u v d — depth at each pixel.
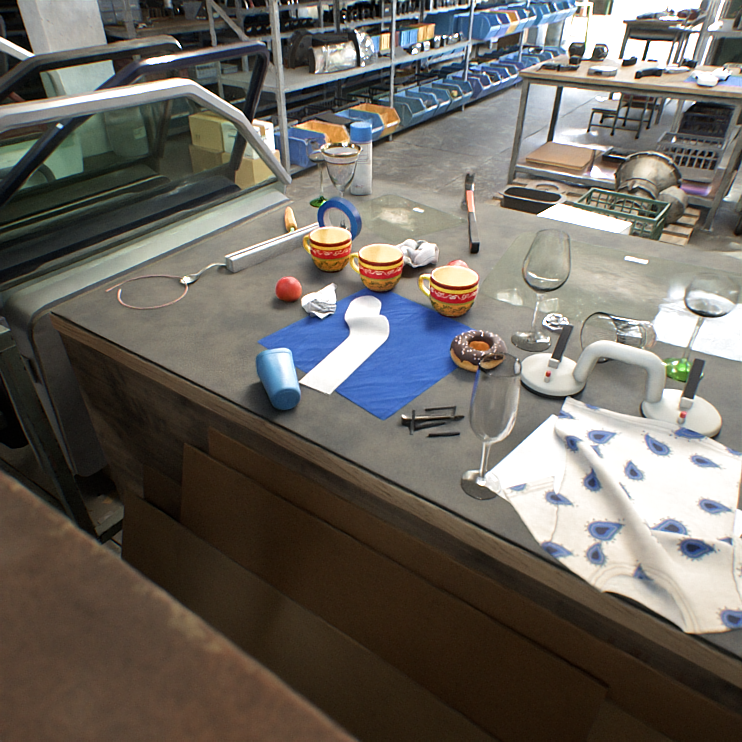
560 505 0.798
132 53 1.852
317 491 0.947
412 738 0.951
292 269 1.381
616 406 0.975
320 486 0.942
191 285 1.312
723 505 0.802
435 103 5.720
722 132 5.142
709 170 3.878
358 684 0.992
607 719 0.769
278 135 4.454
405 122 5.457
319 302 1.206
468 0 8.787
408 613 0.902
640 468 0.856
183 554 1.186
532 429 0.927
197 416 1.071
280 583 1.054
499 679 0.838
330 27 6.479
